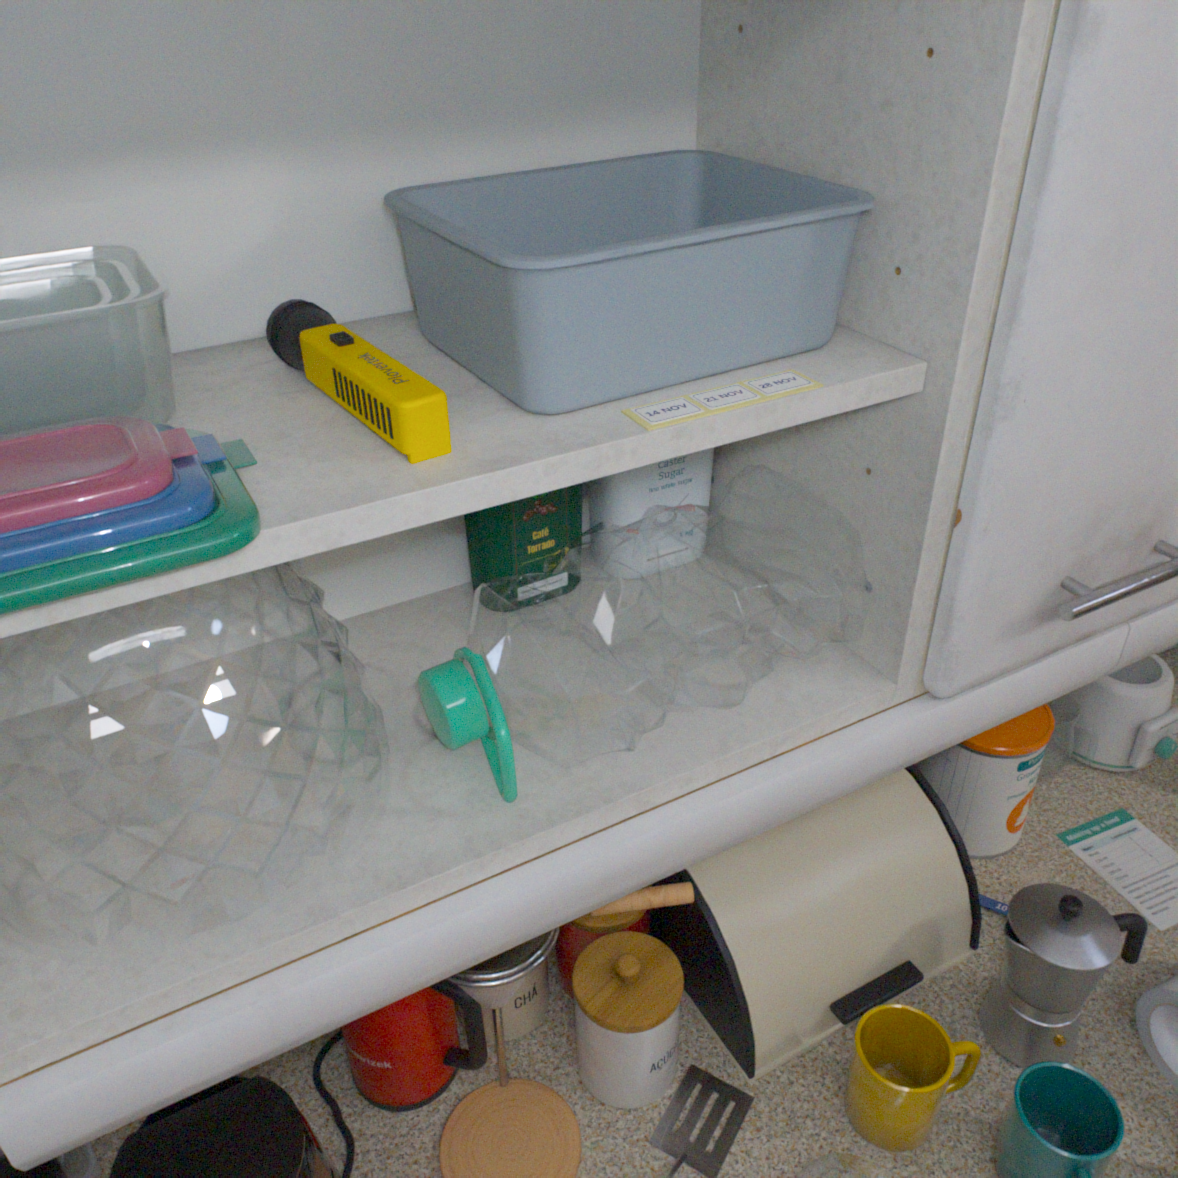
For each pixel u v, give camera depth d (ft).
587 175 2.147
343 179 2.049
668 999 2.889
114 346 1.990
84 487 1.563
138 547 1.412
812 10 1.959
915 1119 2.836
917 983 3.253
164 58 1.807
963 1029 3.257
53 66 1.736
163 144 1.869
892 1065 3.113
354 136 2.021
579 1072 3.117
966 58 1.691
